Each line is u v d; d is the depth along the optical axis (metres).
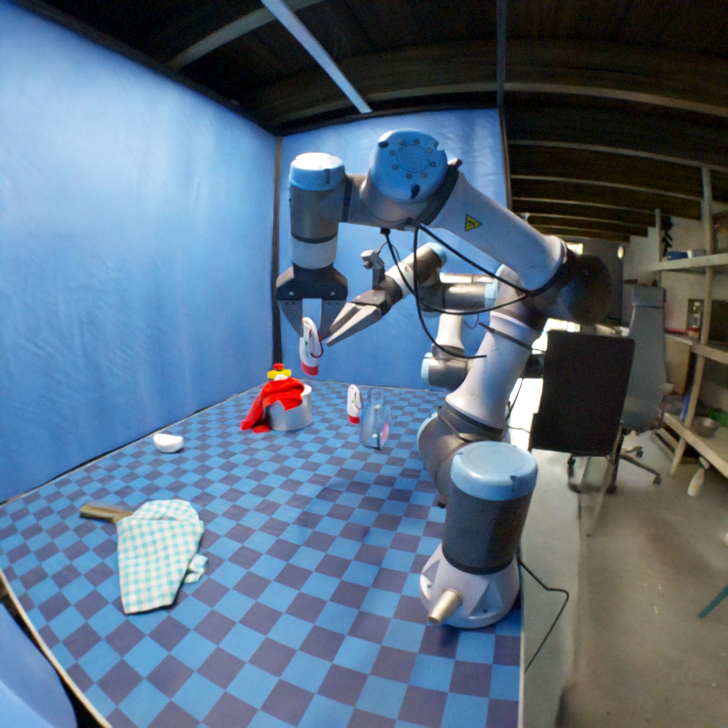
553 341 1.240
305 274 0.432
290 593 0.350
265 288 1.282
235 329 1.142
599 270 0.271
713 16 0.387
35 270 0.451
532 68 0.819
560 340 1.224
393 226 0.371
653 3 0.447
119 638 0.225
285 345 1.382
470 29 0.802
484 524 0.280
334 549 0.441
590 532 1.269
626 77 0.698
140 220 0.699
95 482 0.520
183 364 0.912
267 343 1.327
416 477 0.645
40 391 0.484
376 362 1.274
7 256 0.382
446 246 0.292
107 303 0.641
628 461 1.714
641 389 1.729
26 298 0.439
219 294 1.044
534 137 1.305
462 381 0.813
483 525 0.280
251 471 0.653
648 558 1.019
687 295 2.143
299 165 0.315
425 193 0.238
